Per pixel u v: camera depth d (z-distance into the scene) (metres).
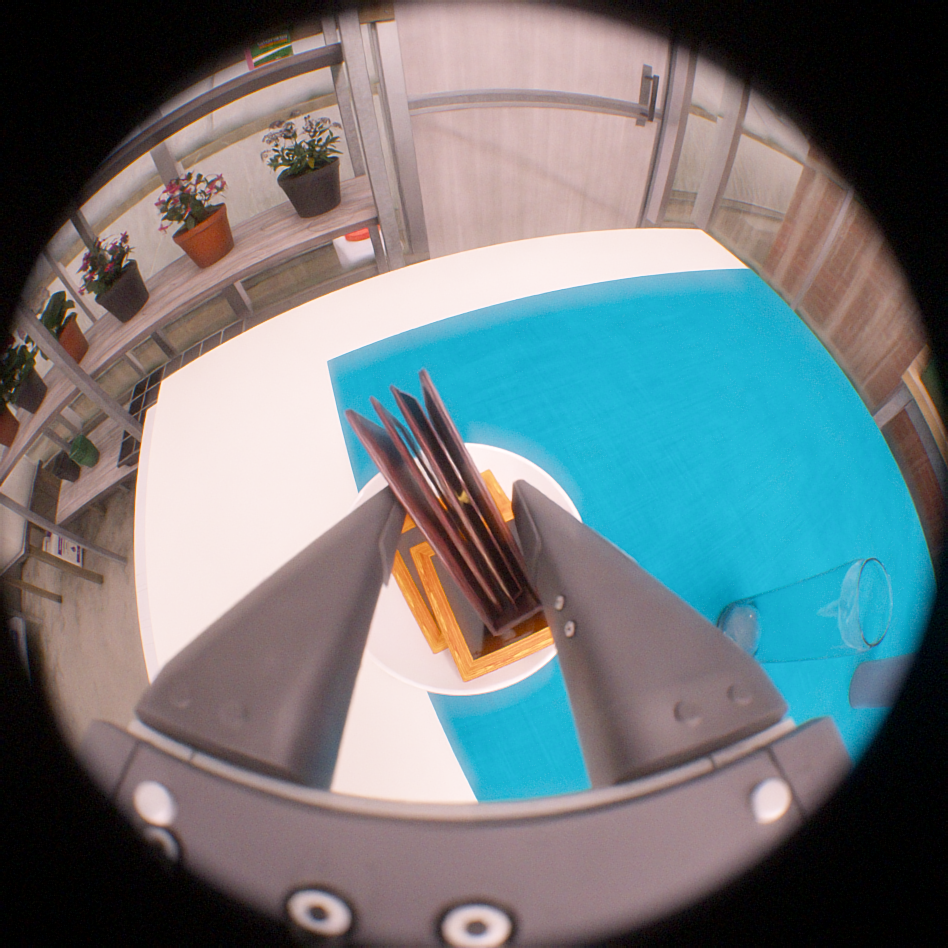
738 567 0.297
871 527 0.287
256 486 0.367
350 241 1.481
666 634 0.057
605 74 0.570
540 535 0.102
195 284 0.534
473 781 0.236
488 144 0.812
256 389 0.429
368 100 0.319
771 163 1.939
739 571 0.295
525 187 0.997
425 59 0.485
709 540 0.312
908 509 0.282
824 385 0.394
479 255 0.524
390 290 0.493
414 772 0.242
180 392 0.447
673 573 0.303
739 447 0.354
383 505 0.119
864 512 0.298
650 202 1.102
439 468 0.126
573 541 0.095
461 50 0.474
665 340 0.427
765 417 0.370
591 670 0.055
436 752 0.251
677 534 0.318
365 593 0.080
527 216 1.116
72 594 1.028
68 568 0.851
